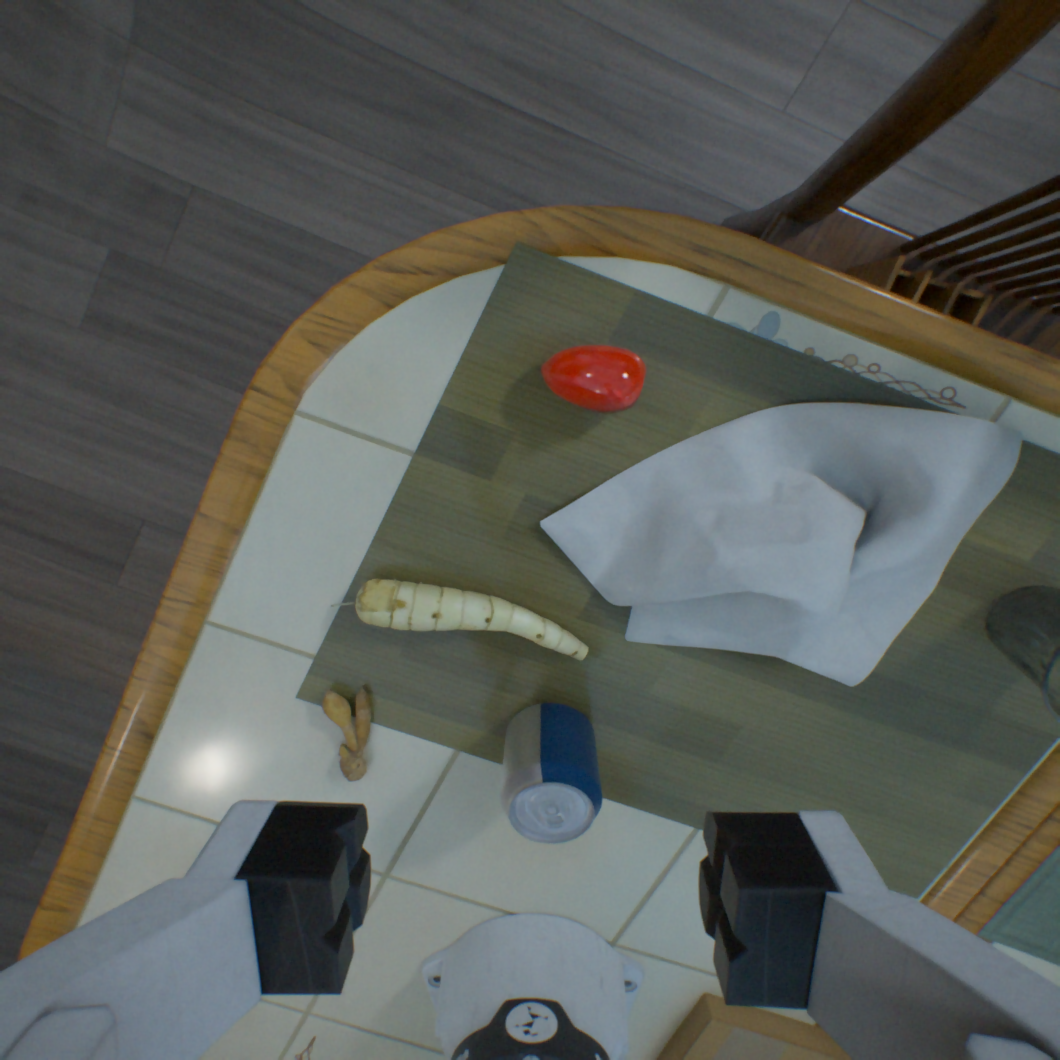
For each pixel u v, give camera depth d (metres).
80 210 1.225
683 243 0.524
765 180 1.190
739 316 0.539
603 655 0.624
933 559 0.565
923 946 0.074
